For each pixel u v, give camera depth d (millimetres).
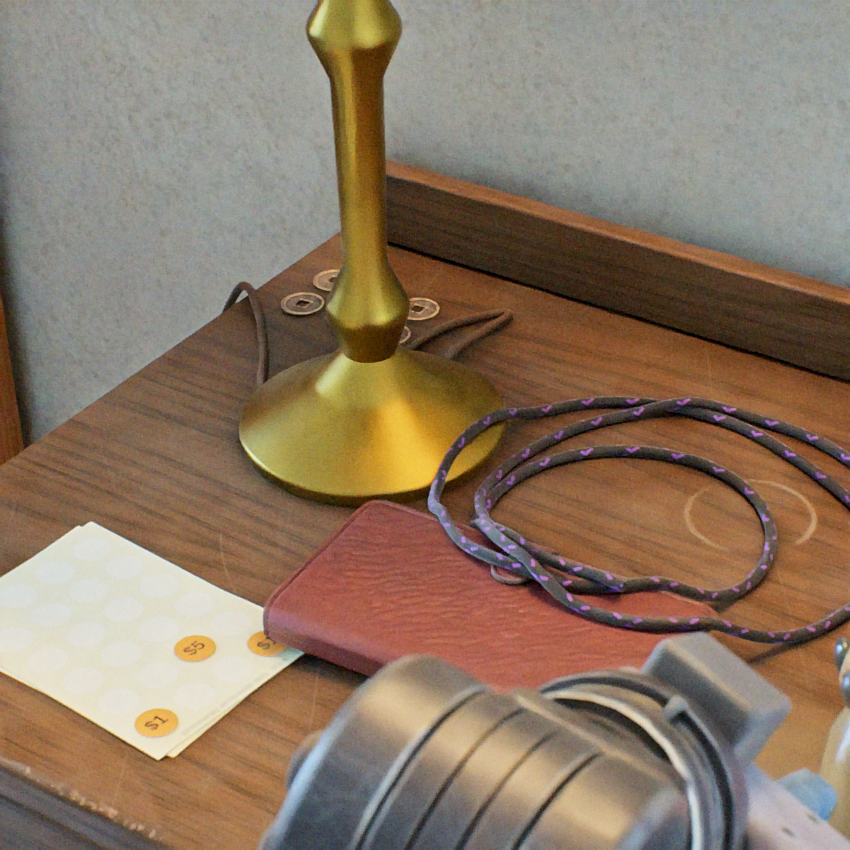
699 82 1207
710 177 1232
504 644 990
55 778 958
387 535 1058
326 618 1009
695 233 1255
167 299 1537
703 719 556
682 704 550
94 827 949
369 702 473
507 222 1282
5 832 1034
